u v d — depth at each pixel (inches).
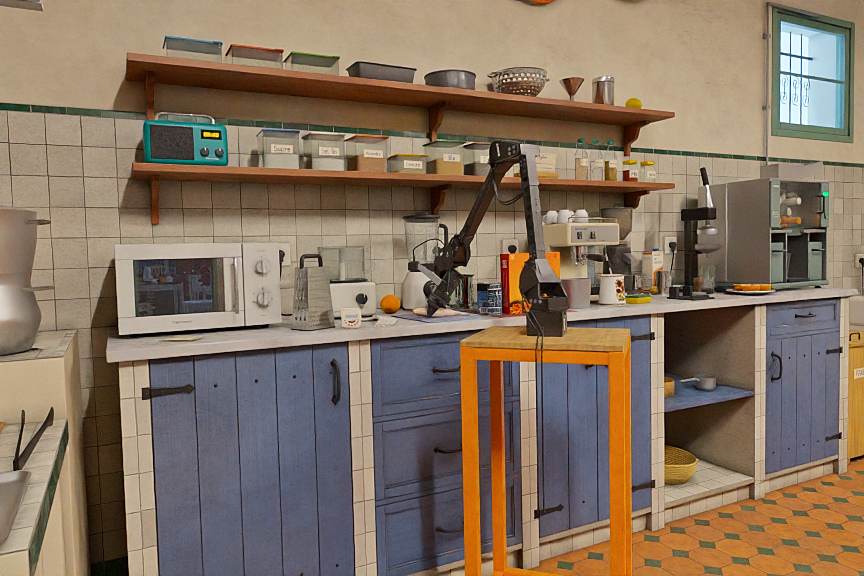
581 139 109.39
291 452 71.44
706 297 103.60
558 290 68.18
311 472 72.60
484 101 99.64
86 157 81.53
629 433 70.36
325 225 96.36
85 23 81.01
